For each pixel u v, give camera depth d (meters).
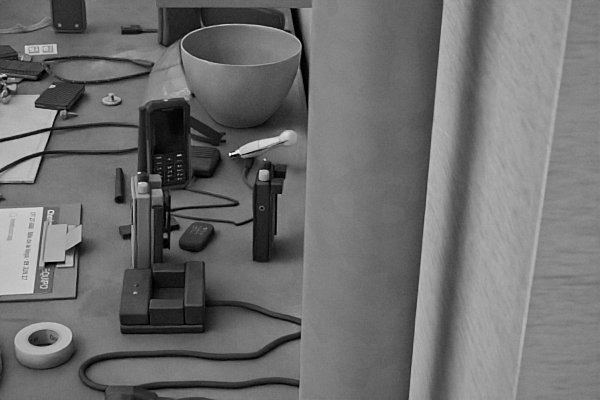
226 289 1.404
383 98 0.704
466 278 0.779
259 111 1.770
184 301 1.310
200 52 1.848
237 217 1.560
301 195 1.619
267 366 1.271
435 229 0.889
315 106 0.731
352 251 0.756
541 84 0.596
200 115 1.846
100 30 2.170
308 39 2.120
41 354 1.246
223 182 1.648
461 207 0.794
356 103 0.708
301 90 1.944
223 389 1.234
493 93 0.699
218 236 1.515
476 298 0.749
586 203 0.596
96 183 1.635
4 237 1.489
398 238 0.755
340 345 0.792
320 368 0.810
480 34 0.733
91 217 1.550
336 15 0.690
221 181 1.650
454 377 0.821
